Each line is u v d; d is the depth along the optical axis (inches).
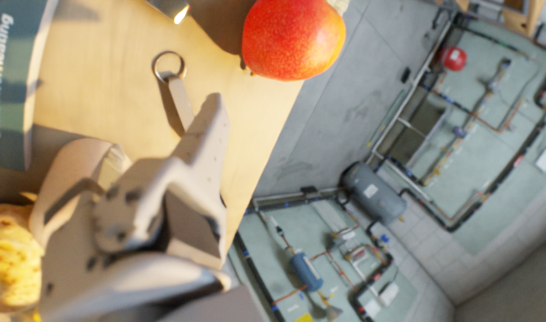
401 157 90.80
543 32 31.73
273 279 49.61
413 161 82.13
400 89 77.31
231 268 48.18
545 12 23.24
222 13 4.81
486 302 47.87
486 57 53.60
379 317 49.66
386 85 69.97
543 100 37.91
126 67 4.39
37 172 4.19
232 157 9.01
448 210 72.24
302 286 51.03
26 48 2.11
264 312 41.02
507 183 52.09
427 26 57.39
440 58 63.79
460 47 61.73
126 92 4.83
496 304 41.72
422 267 80.47
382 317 49.93
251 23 4.19
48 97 3.40
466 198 65.98
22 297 2.68
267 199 77.54
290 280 51.31
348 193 110.83
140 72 4.72
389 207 79.60
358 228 85.18
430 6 50.49
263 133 9.02
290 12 3.67
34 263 3.23
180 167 2.07
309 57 4.44
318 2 3.69
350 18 42.37
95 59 3.73
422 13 51.44
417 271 76.55
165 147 6.83
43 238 2.95
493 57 51.20
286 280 50.84
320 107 60.10
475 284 58.99
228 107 7.20
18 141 3.00
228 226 12.76
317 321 43.40
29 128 3.28
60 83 3.45
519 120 46.90
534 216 42.78
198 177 2.44
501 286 46.83
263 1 3.84
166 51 4.76
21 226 3.20
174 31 4.49
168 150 6.99
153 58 4.68
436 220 77.06
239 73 6.49
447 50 59.25
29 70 2.43
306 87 51.96
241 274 47.17
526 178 45.79
